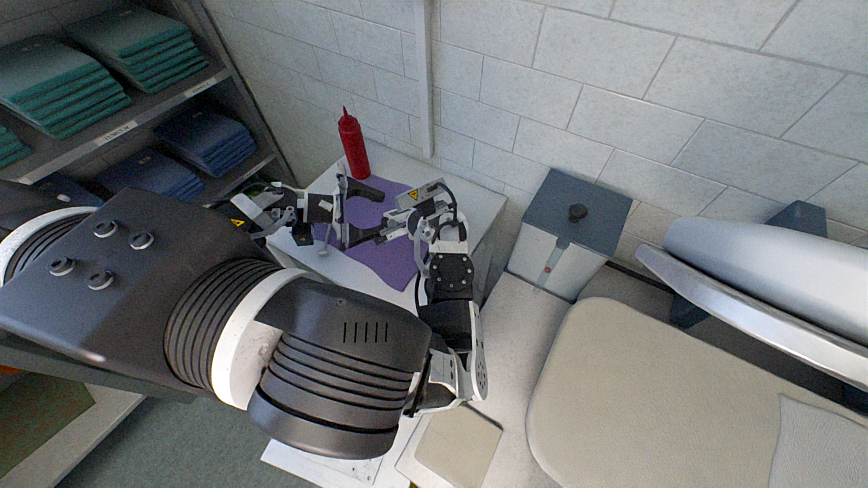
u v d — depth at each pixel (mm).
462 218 491
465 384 359
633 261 816
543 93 623
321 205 594
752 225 217
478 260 1213
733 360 501
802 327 166
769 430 449
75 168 1151
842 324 170
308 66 919
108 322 182
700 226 281
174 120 1273
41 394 1066
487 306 735
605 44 514
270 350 228
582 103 599
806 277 178
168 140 1223
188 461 1168
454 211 464
